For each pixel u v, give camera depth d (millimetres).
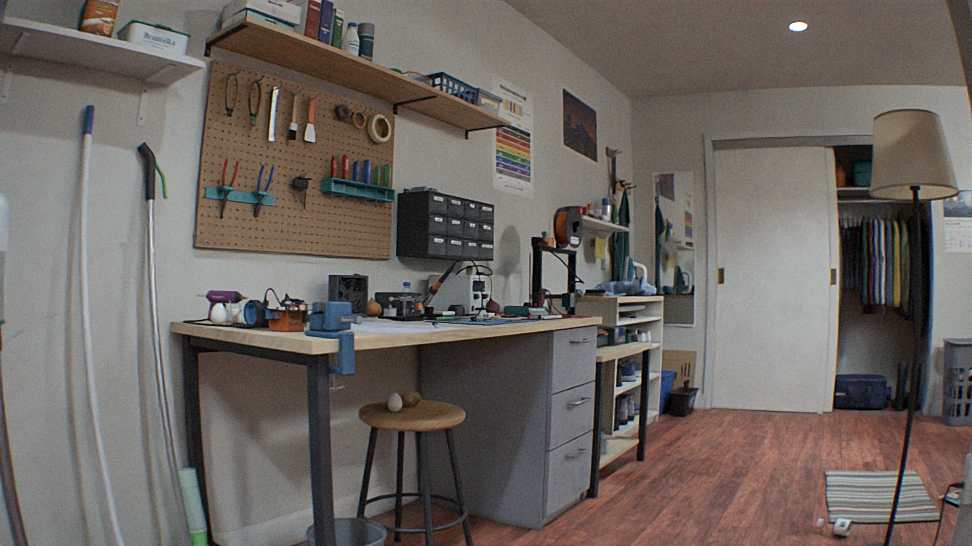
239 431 1719
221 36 1531
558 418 2135
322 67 1870
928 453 2465
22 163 1127
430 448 2370
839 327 4346
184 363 1520
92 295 1320
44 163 1183
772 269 4059
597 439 2442
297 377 1927
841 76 3524
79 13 1208
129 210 1413
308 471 1950
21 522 900
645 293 3629
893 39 2740
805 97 3876
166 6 1445
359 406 2171
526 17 3225
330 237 2021
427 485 1655
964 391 2847
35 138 1153
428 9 2485
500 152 2985
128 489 1372
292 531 1856
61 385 1229
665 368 4455
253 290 1782
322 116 1973
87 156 1252
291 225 1876
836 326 3805
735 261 4221
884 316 4116
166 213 1515
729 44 3333
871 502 1965
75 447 1247
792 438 3202
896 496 1451
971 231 3129
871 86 3565
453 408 1807
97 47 1138
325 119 1985
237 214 1697
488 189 2895
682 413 4033
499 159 2976
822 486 2290
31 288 1165
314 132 1916
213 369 1650
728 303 4244
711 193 4300
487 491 2218
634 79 4180
